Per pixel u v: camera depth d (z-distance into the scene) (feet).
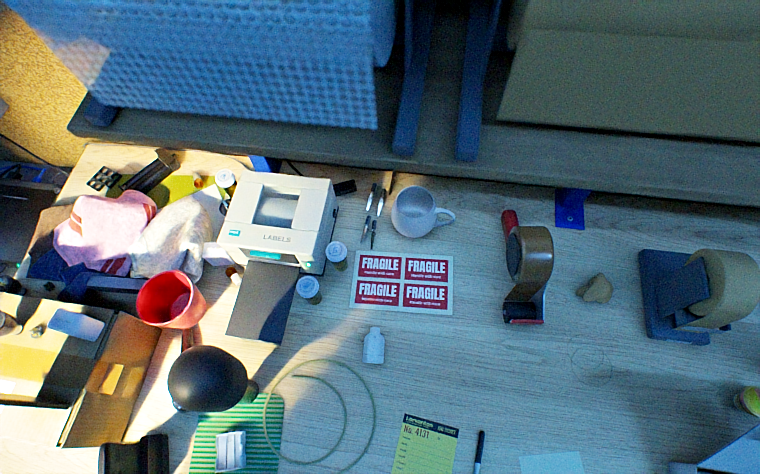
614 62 1.104
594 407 2.420
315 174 3.231
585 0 0.969
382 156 1.422
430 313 2.703
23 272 3.016
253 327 2.567
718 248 2.786
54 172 4.014
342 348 2.650
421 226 2.736
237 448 2.381
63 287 2.946
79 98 3.025
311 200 2.664
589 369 2.510
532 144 1.407
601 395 2.445
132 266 2.933
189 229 2.800
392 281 2.811
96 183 3.292
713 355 2.503
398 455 2.373
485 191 3.078
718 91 1.131
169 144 1.548
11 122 3.476
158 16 1.048
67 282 2.801
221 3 0.980
